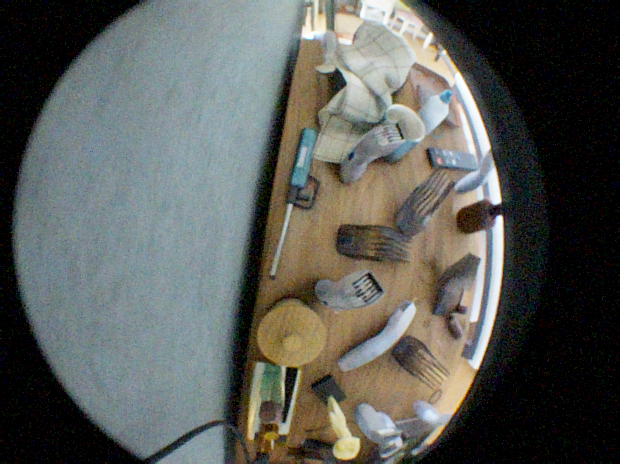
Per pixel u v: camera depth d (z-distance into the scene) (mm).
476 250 370
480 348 361
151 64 65
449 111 404
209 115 145
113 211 72
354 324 359
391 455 220
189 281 161
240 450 312
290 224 388
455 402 989
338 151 395
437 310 349
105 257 69
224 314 282
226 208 235
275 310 268
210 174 174
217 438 256
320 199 393
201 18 80
